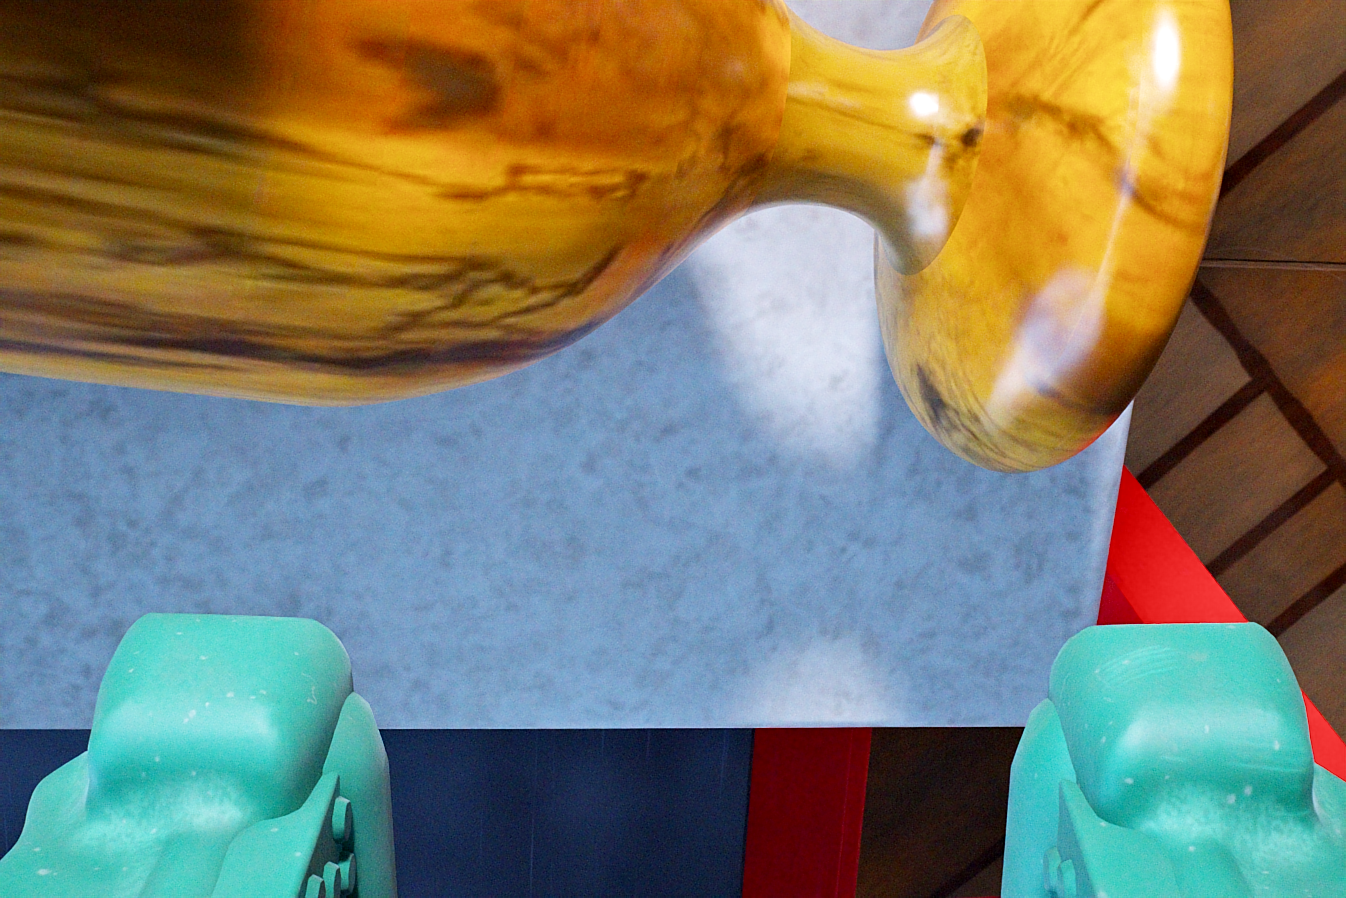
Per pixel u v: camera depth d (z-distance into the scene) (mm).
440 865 847
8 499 365
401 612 382
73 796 151
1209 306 1161
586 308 284
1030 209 293
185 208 252
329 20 247
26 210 249
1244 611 1233
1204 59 284
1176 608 597
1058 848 151
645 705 396
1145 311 287
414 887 849
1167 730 144
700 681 395
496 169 259
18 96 241
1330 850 145
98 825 146
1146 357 292
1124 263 285
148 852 144
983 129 301
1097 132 286
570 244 271
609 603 387
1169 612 594
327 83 249
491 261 267
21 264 254
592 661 391
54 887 141
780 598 391
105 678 151
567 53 259
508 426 372
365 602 381
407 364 277
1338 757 530
